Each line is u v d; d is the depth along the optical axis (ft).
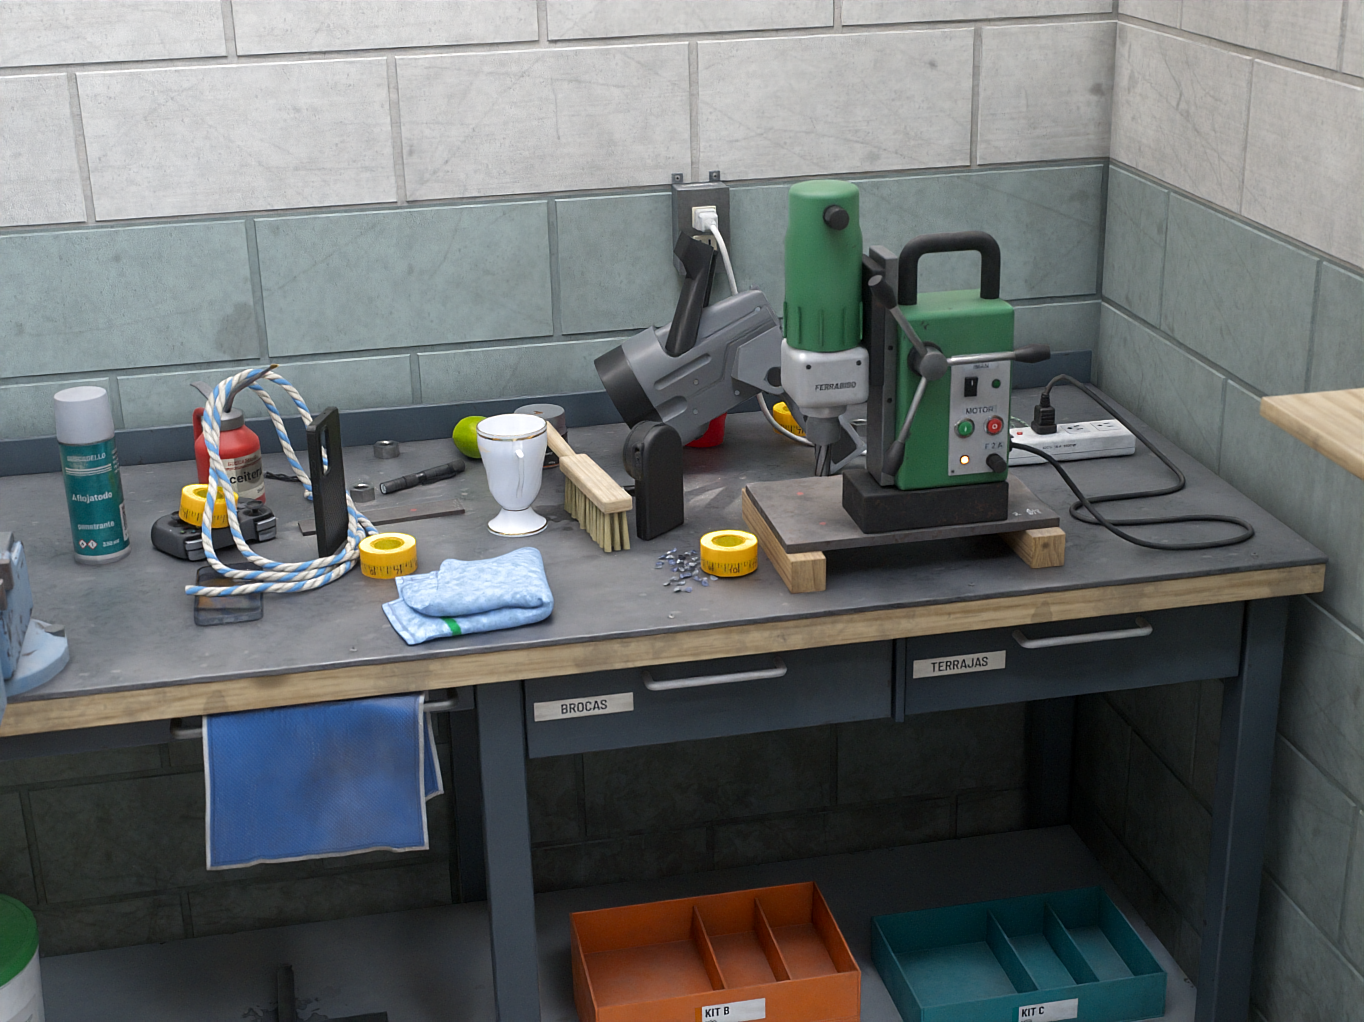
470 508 7.797
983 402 6.871
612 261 8.603
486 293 8.538
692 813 9.708
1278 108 7.312
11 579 6.038
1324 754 7.433
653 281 8.674
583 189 8.462
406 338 8.537
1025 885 9.301
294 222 8.256
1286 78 7.232
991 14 8.553
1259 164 7.499
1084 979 8.412
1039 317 9.124
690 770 9.617
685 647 6.720
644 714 6.949
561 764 9.457
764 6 8.335
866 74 8.534
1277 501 7.613
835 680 7.059
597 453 8.394
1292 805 7.729
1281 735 7.784
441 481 8.105
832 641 6.830
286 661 6.477
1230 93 7.677
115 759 8.969
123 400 8.379
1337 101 6.892
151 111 7.975
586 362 8.746
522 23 8.153
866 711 7.133
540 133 8.334
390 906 9.545
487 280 8.518
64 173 7.992
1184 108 8.088
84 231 8.094
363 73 8.093
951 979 8.571
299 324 8.417
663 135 8.447
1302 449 7.378
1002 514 7.059
